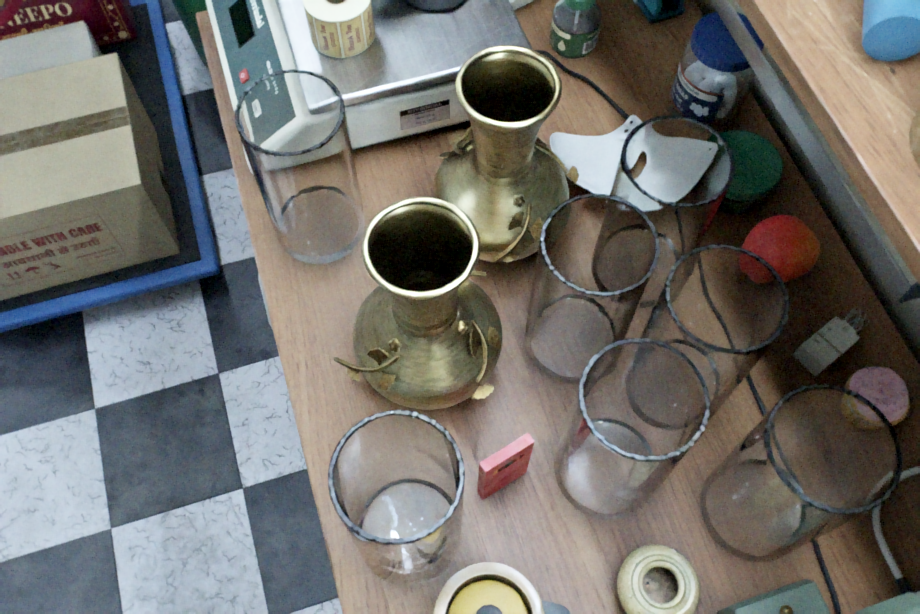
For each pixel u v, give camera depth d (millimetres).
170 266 1681
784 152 1011
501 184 835
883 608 553
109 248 1611
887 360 889
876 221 938
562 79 1062
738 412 863
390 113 953
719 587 785
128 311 1787
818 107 540
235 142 1018
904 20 513
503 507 819
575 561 796
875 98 536
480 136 778
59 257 1587
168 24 2158
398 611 775
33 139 1524
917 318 917
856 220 734
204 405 1692
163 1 2194
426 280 785
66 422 1676
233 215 1896
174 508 1599
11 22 1819
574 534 807
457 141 912
